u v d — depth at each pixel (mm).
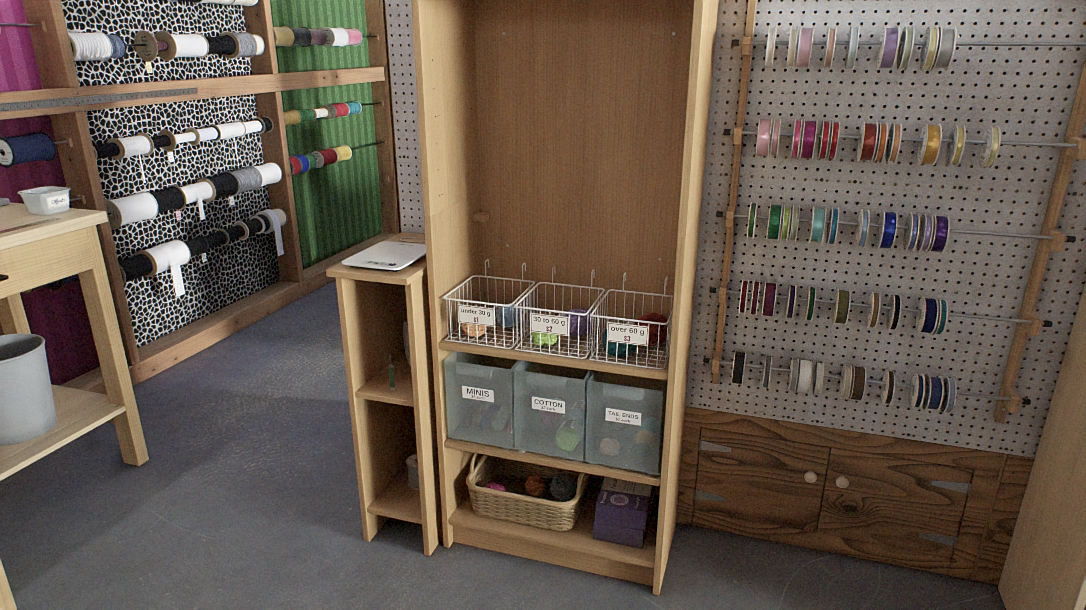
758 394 1987
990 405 1806
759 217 1743
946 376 1755
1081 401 1593
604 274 1995
